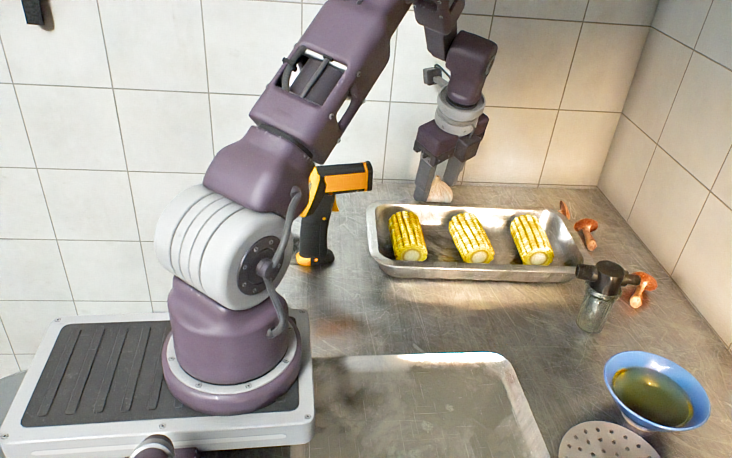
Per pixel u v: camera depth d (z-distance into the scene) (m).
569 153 1.057
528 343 0.724
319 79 0.478
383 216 0.911
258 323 0.474
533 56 0.948
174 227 0.445
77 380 0.515
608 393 0.666
